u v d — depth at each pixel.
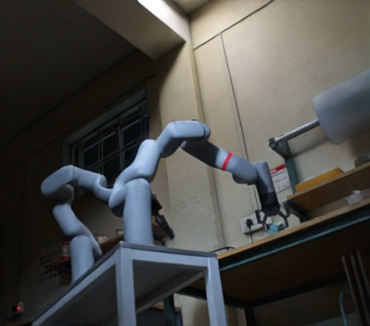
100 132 4.075
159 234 2.905
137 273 1.461
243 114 2.914
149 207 1.563
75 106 4.195
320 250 1.814
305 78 2.706
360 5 2.627
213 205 2.730
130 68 3.856
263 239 1.674
